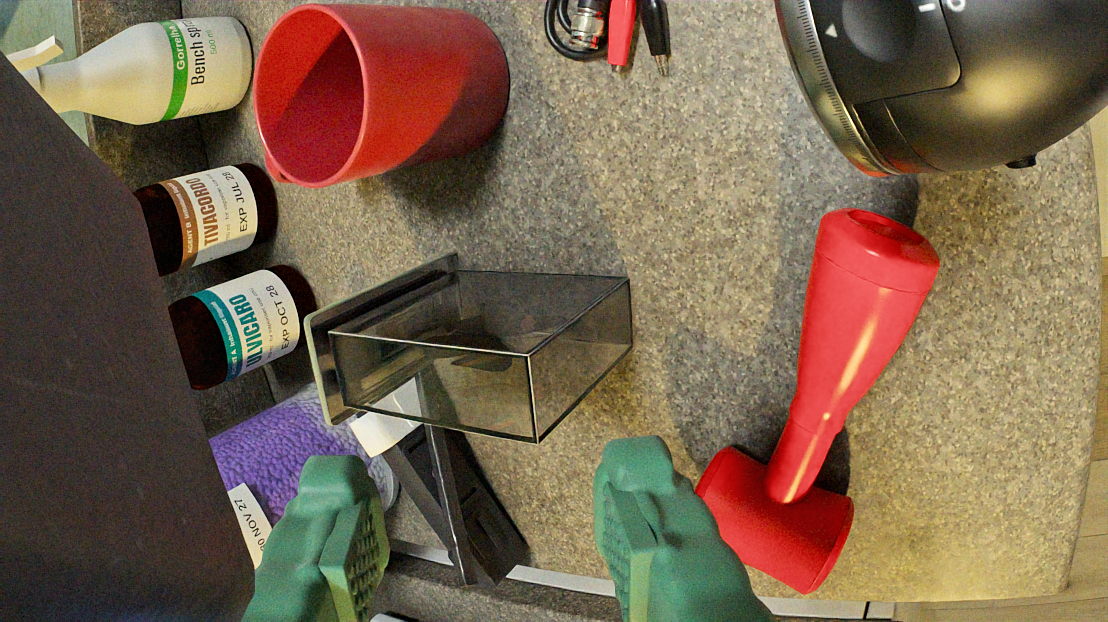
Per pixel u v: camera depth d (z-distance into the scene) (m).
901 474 0.267
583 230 0.322
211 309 0.386
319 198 0.419
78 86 0.322
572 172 0.316
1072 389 0.211
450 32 0.285
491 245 0.354
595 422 0.353
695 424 0.320
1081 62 0.057
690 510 0.134
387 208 0.388
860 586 0.293
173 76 0.366
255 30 0.411
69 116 0.394
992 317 0.227
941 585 0.267
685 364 0.314
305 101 0.305
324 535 0.126
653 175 0.294
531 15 0.301
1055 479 0.223
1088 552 0.925
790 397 0.289
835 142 0.090
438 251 0.376
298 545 0.125
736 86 0.261
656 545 0.120
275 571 0.115
